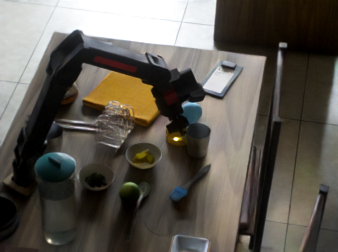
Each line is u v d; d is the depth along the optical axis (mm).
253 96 3013
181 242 2491
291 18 4351
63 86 2507
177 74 2617
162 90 2592
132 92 2991
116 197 2660
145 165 2752
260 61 3152
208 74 3085
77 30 2490
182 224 2590
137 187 2623
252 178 3120
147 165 2752
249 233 2968
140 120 2884
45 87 2524
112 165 2758
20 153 2600
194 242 2486
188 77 2616
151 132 2871
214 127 2895
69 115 2920
